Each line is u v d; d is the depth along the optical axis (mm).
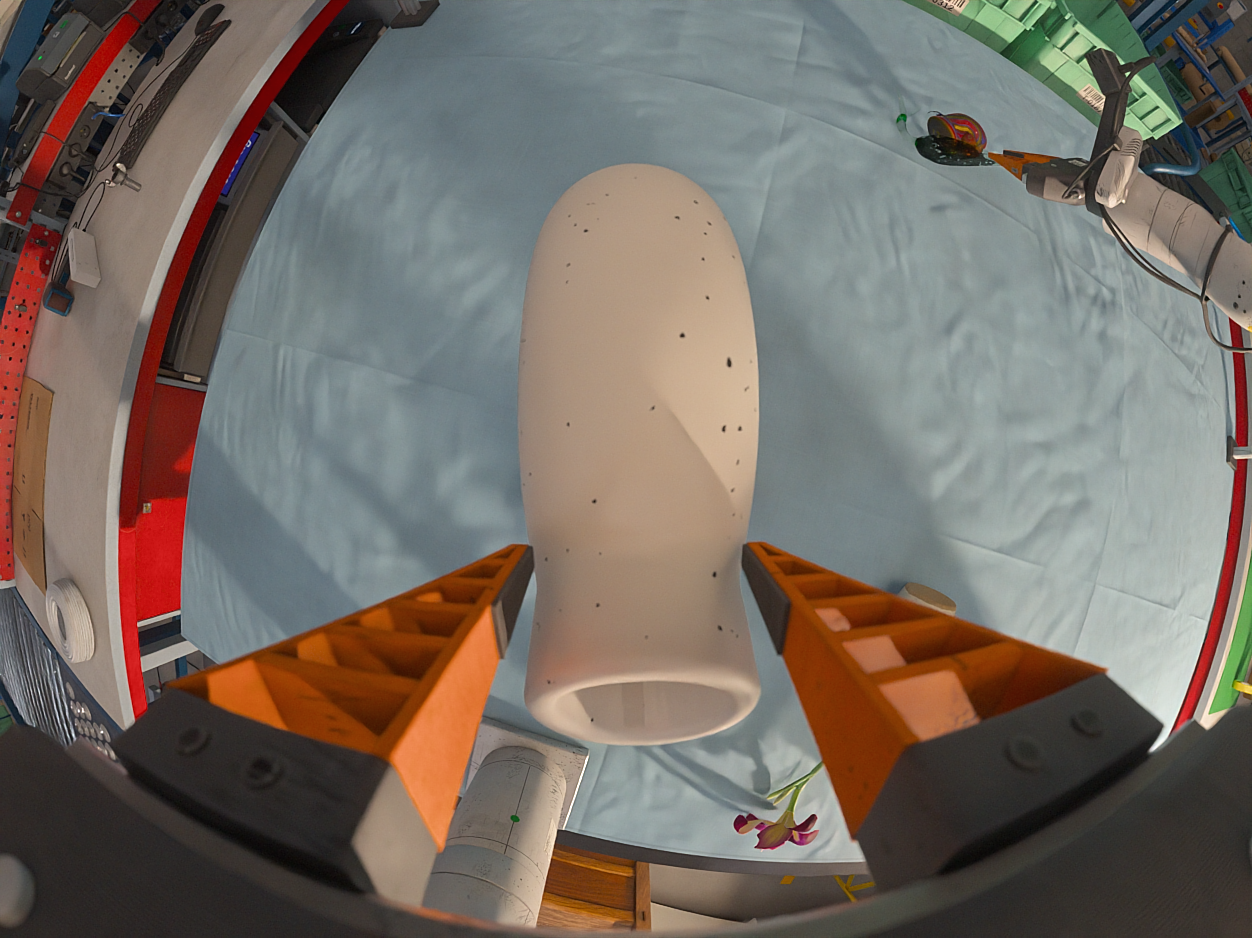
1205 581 392
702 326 84
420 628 63
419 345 399
